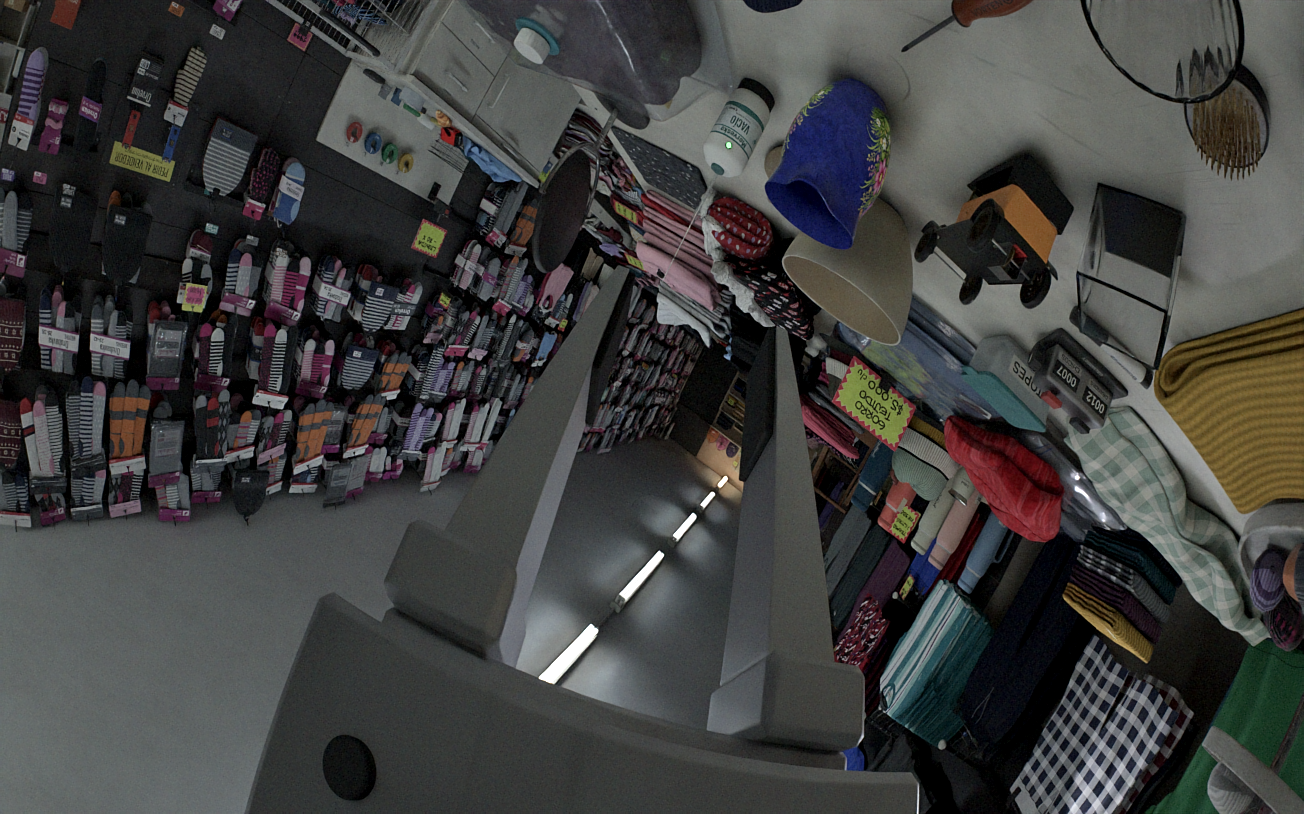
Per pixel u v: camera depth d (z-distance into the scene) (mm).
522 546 67
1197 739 405
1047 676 1010
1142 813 462
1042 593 1192
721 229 838
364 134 1638
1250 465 165
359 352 2076
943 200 407
